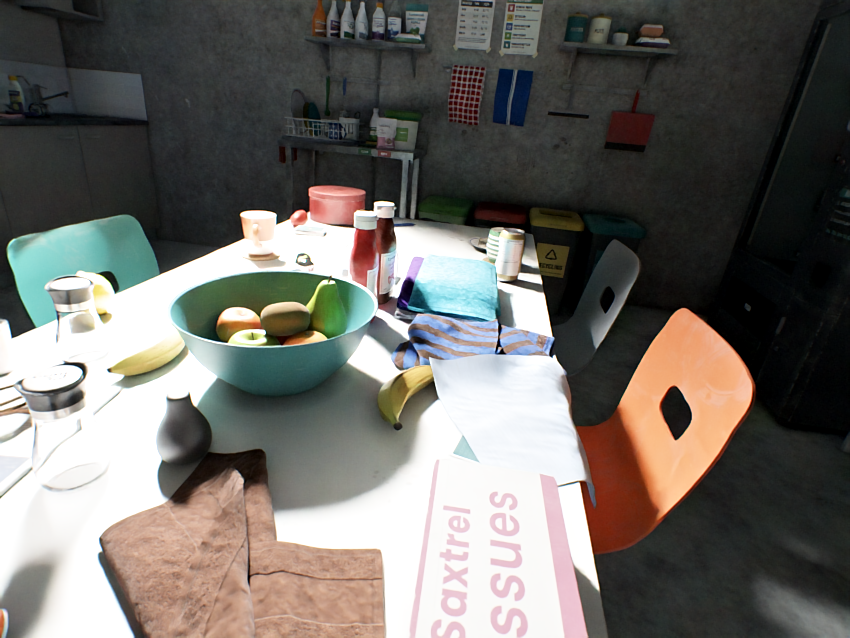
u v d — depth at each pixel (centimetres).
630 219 295.1
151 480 48.1
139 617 34.4
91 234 115.3
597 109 287.0
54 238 106.4
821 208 188.8
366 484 50.2
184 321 63.6
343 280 76.1
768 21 256.6
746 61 265.0
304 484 49.4
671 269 314.8
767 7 254.4
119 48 324.1
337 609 37.0
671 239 307.7
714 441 69.9
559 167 303.2
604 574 126.2
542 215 279.1
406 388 63.0
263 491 45.9
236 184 346.5
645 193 300.0
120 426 55.4
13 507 43.7
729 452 181.0
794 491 163.6
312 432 57.4
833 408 190.9
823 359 184.2
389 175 324.3
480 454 56.0
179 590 35.7
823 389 188.7
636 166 295.0
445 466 43.6
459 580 32.9
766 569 132.3
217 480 47.0
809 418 194.2
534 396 68.7
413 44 273.5
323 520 45.4
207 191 352.7
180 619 33.1
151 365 65.9
